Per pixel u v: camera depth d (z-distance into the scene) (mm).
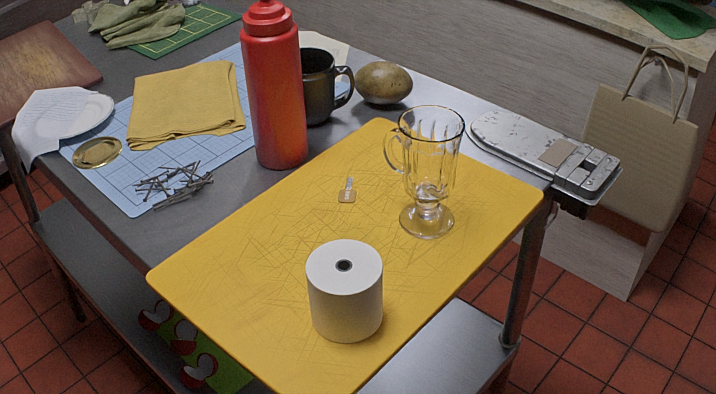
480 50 1771
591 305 1840
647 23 1412
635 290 1873
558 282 1920
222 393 1170
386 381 1190
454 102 1049
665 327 1748
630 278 1781
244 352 659
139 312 1332
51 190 2351
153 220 843
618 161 893
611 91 1477
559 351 1716
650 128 1431
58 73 1176
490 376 1188
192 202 870
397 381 1189
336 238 791
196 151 959
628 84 1425
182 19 1323
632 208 1577
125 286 1392
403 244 779
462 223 805
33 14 2099
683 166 1406
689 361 1639
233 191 886
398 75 1003
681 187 1436
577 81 1593
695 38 1361
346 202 840
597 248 1822
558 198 944
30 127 1036
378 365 643
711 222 2094
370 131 968
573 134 1689
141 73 1172
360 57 1179
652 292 1861
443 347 1248
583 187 850
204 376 1185
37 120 1037
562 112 1679
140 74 1169
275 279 740
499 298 1883
